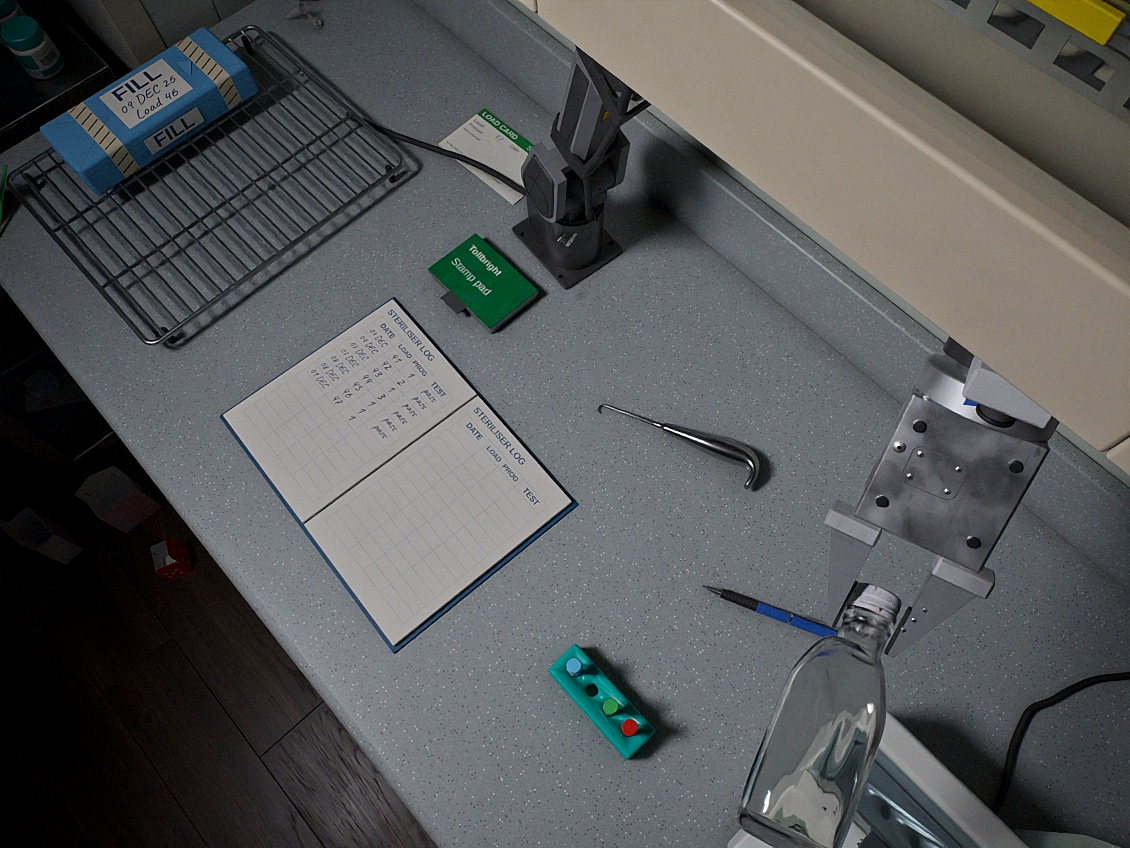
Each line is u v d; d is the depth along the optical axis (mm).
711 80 261
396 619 773
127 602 1694
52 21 1149
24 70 1114
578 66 640
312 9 1096
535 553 804
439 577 788
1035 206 208
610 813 714
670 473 834
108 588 1706
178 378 884
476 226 956
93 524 1761
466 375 881
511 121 1016
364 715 748
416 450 840
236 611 1684
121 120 932
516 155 993
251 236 955
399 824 1527
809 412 859
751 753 731
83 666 1646
